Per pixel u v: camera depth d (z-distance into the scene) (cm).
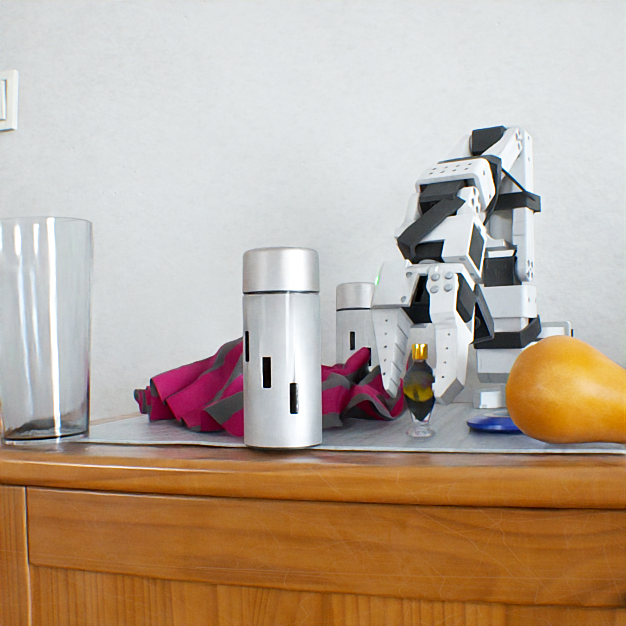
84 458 48.5
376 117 88.3
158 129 96.3
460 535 42.7
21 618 50.9
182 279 94.9
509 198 69.8
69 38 100.5
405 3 87.5
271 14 92.3
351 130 89.1
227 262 93.2
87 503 49.5
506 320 69.1
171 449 51.0
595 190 81.2
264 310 48.3
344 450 49.2
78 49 100.1
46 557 50.4
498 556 42.0
